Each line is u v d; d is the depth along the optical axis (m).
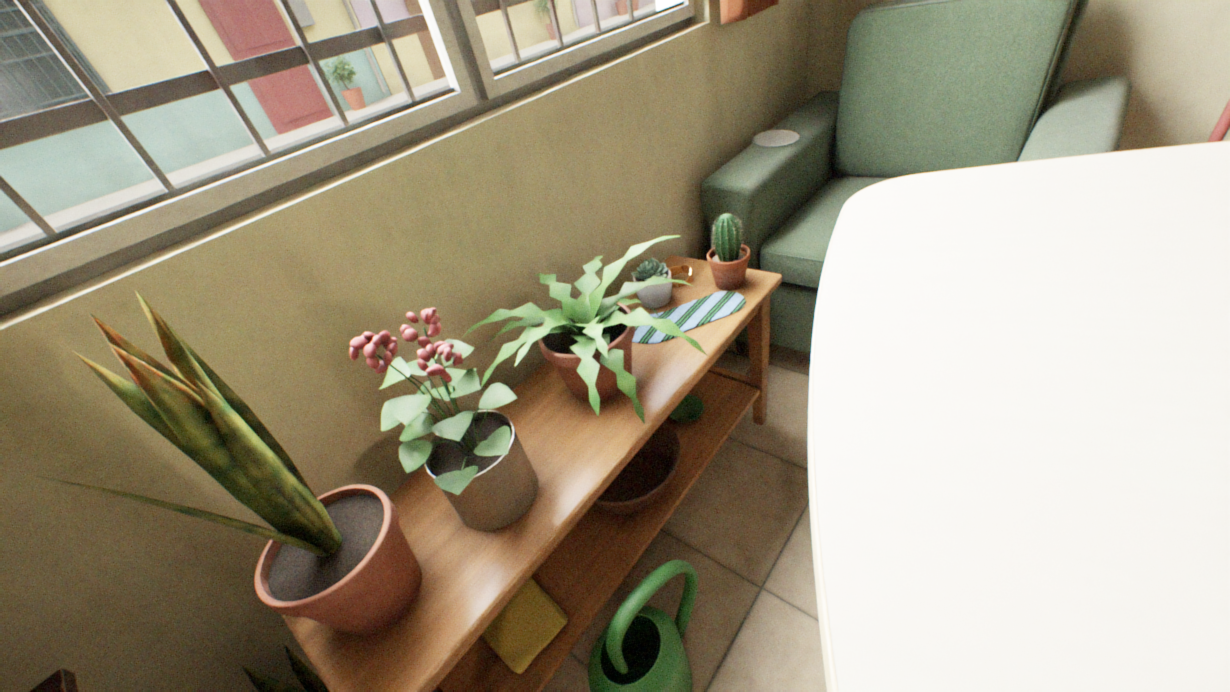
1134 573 0.242
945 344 0.386
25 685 0.567
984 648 0.231
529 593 0.946
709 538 1.127
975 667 0.226
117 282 0.530
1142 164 0.532
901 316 0.421
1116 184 0.512
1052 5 1.058
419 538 0.727
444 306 0.846
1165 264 0.406
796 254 1.217
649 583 0.767
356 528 0.603
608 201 1.091
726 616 0.991
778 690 0.879
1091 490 0.277
